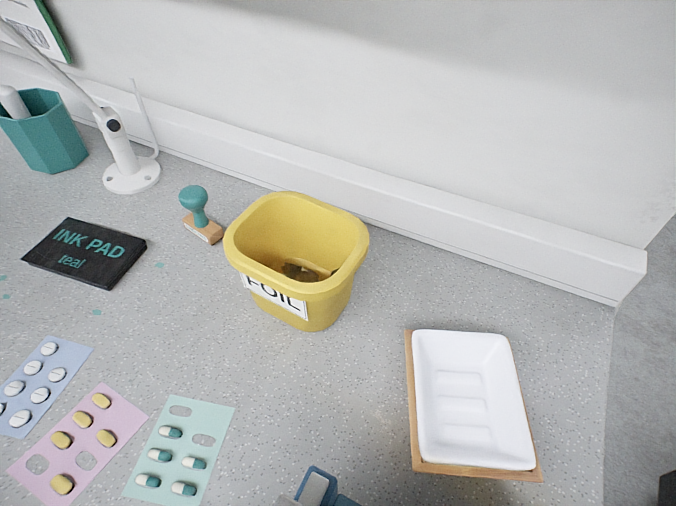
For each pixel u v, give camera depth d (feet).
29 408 1.370
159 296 1.636
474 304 1.616
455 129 1.566
